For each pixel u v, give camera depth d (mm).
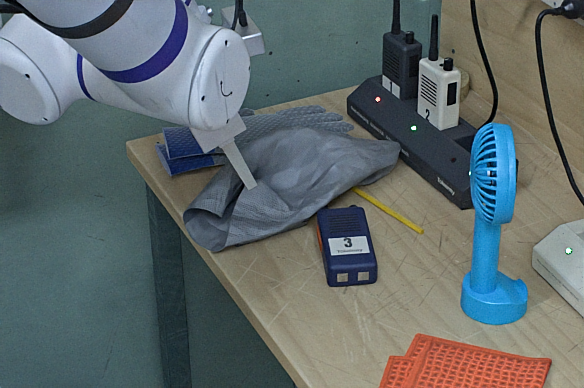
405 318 1405
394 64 1722
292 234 1549
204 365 2093
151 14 1077
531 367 1317
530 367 1318
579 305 1396
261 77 1875
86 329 1951
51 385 1972
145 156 1715
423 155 1640
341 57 1922
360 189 1622
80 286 1908
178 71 1145
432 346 1356
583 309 1390
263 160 1582
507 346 1361
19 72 1212
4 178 1765
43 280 1874
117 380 2026
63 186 1813
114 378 2022
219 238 1527
